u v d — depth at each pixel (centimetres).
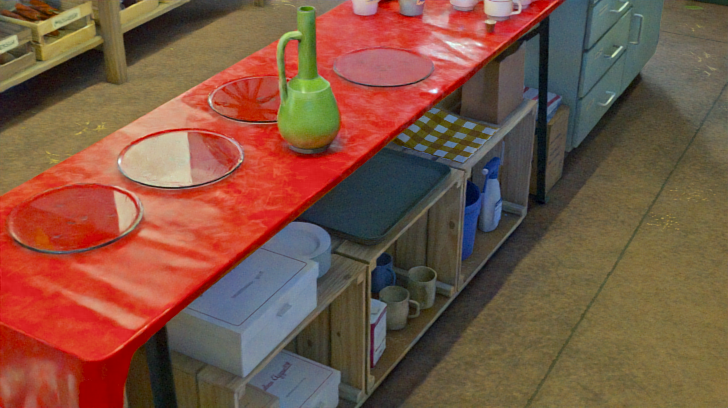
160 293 170.1
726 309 293.0
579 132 355.2
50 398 164.4
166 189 199.7
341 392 251.9
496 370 269.7
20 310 166.0
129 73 434.7
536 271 309.1
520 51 297.0
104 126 391.6
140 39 467.7
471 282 304.0
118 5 411.6
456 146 282.6
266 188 200.1
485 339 280.9
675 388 263.8
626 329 284.9
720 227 330.8
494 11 276.6
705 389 263.5
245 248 182.0
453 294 290.1
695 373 268.9
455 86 244.4
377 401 259.2
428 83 243.1
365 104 233.0
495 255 316.4
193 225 188.4
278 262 214.0
